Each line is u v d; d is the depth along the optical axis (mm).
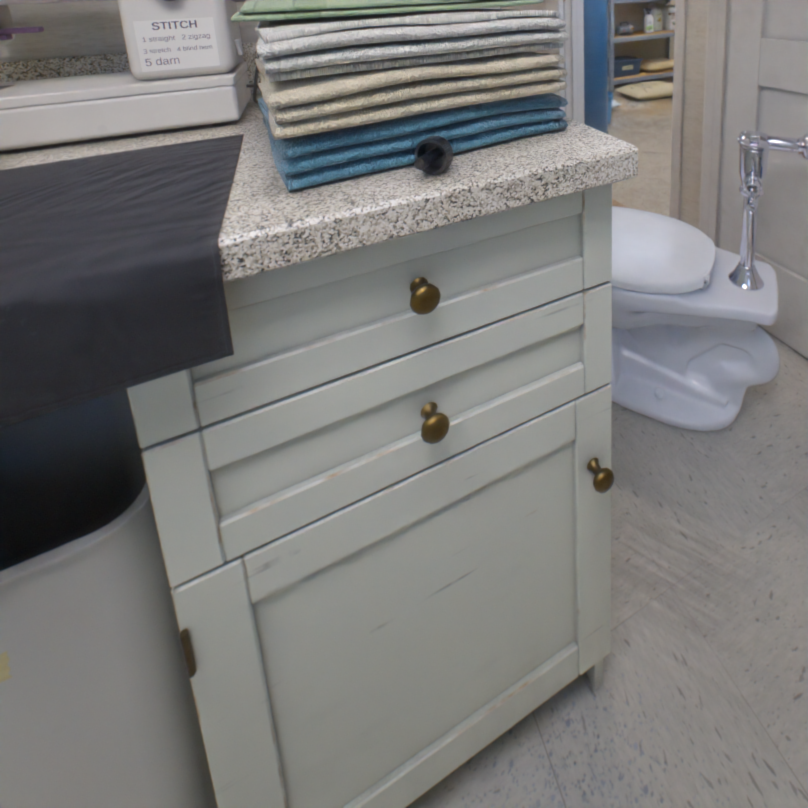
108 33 821
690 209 1940
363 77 467
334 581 501
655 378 1262
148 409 393
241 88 740
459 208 447
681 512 984
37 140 606
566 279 562
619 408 1230
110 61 811
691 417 1170
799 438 1130
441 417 485
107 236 377
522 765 673
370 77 465
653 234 1288
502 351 538
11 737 449
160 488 406
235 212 411
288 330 440
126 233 380
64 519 794
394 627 543
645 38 4875
